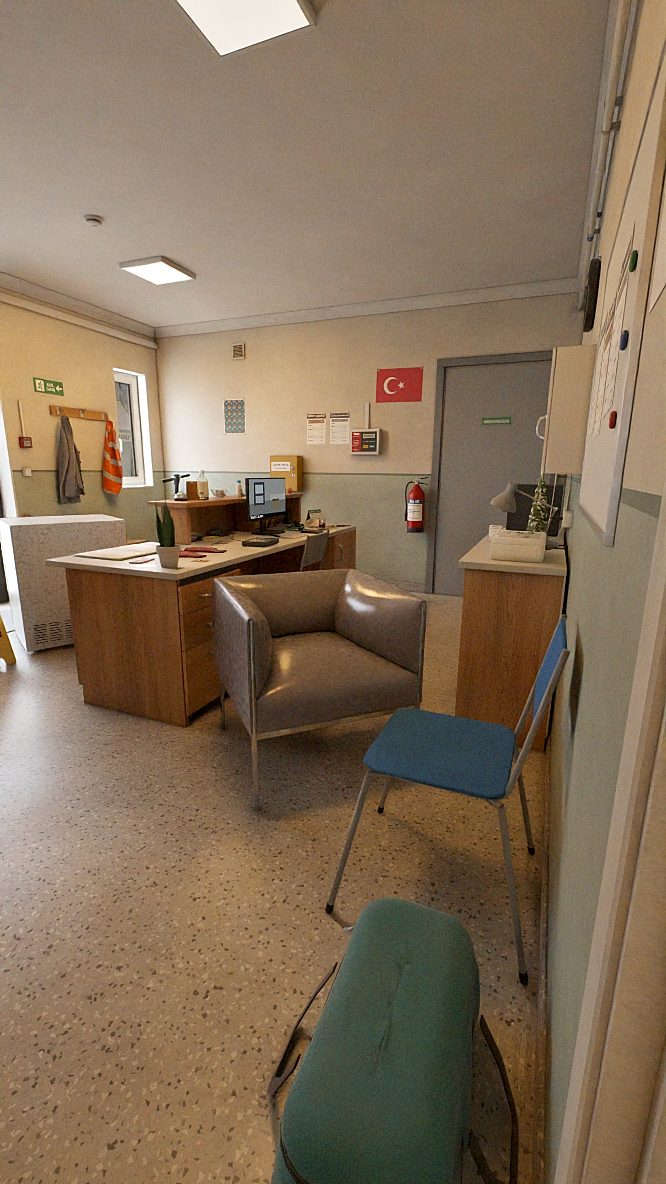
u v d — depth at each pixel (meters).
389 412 4.886
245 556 2.699
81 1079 1.020
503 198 2.880
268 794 1.921
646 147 0.843
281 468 5.309
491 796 1.202
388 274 4.010
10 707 2.596
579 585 1.450
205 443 5.750
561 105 2.146
